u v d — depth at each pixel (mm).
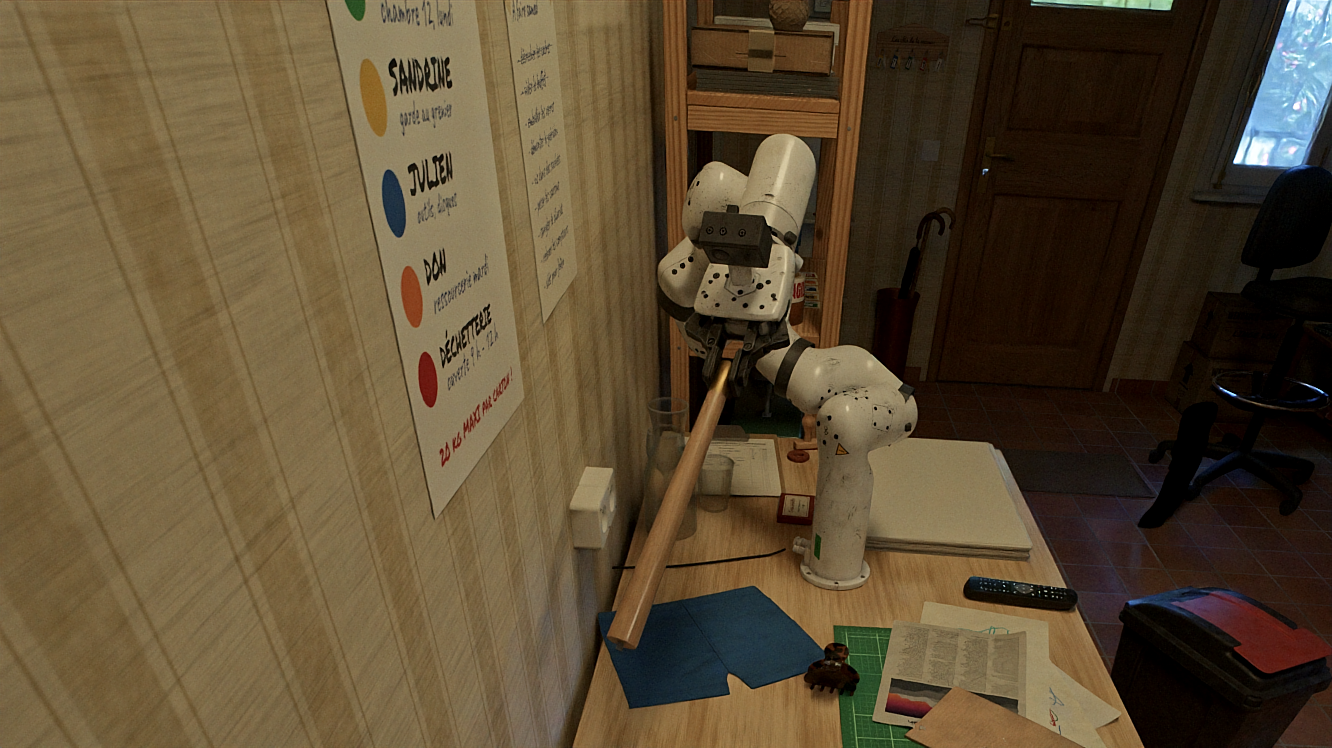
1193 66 3771
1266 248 3298
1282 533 3471
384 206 555
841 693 1245
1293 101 3861
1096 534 3384
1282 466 3773
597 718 1185
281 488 455
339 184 499
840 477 1357
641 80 1552
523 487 917
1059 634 1404
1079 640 1393
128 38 332
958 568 1555
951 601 1467
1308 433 4363
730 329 957
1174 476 3370
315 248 476
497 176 780
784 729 1187
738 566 1523
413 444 623
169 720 376
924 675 1290
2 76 280
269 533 446
